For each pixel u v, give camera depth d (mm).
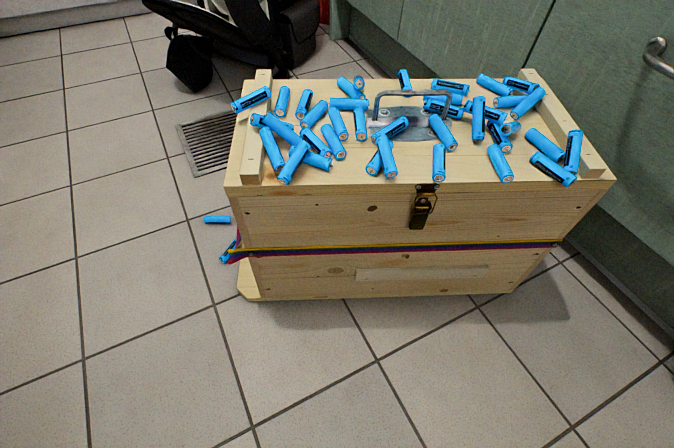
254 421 491
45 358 537
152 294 603
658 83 425
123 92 962
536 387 525
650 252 561
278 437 480
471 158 408
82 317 577
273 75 918
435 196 388
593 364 547
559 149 399
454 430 489
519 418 499
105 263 638
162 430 482
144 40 1140
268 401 507
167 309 588
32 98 937
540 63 549
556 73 532
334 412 500
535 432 489
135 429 482
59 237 670
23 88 964
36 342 551
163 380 521
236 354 546
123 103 932
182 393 511
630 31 432
